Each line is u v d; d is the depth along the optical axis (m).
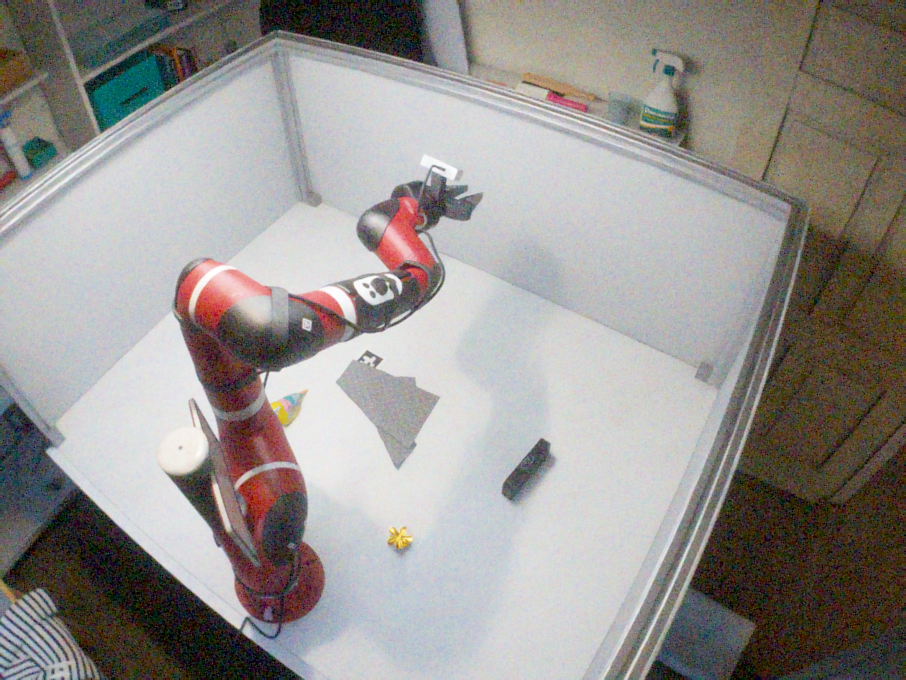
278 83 1.781
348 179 1.987
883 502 2.304
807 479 2.239
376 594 1.307
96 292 1.534
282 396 1.636
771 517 2.298
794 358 1.888
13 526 2.077
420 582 1.327
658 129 1.690
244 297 0.821
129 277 1.622
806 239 1.587
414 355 1.727
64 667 1.213
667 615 0.674
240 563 1.091
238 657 1.957
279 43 1.670
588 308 1.793
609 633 1.214
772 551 2.203
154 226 1.628
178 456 0.837
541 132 1.462
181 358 1.712
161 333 1.770
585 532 1.402
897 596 2.025
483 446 1.548
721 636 1.927
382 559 1.360
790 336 1.839
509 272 1.876
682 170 1.274
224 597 1.286
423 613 1.281
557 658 1.216
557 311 1.834
